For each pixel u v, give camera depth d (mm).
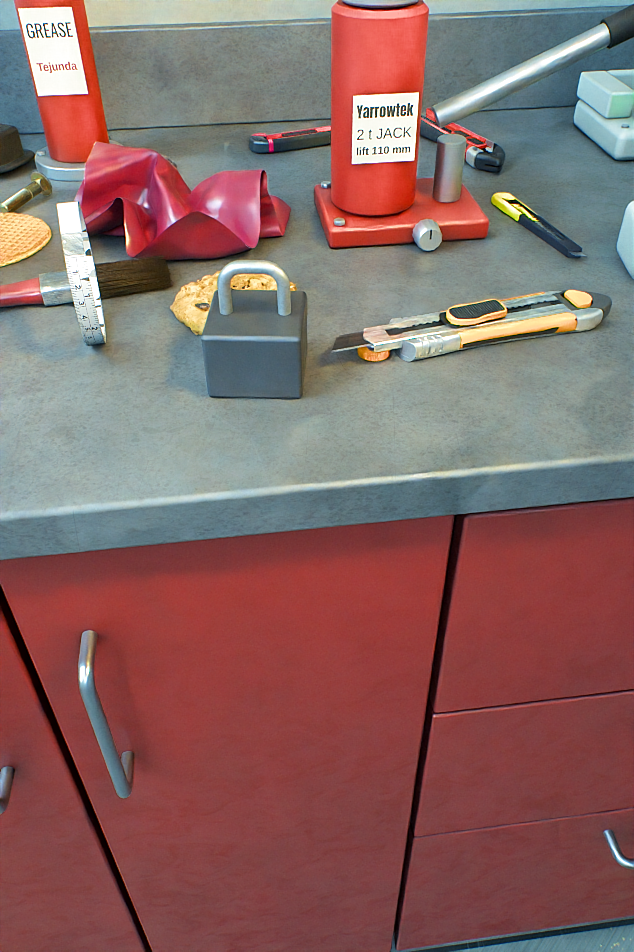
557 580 535
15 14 812
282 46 845
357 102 587
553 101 920
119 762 546
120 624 506
